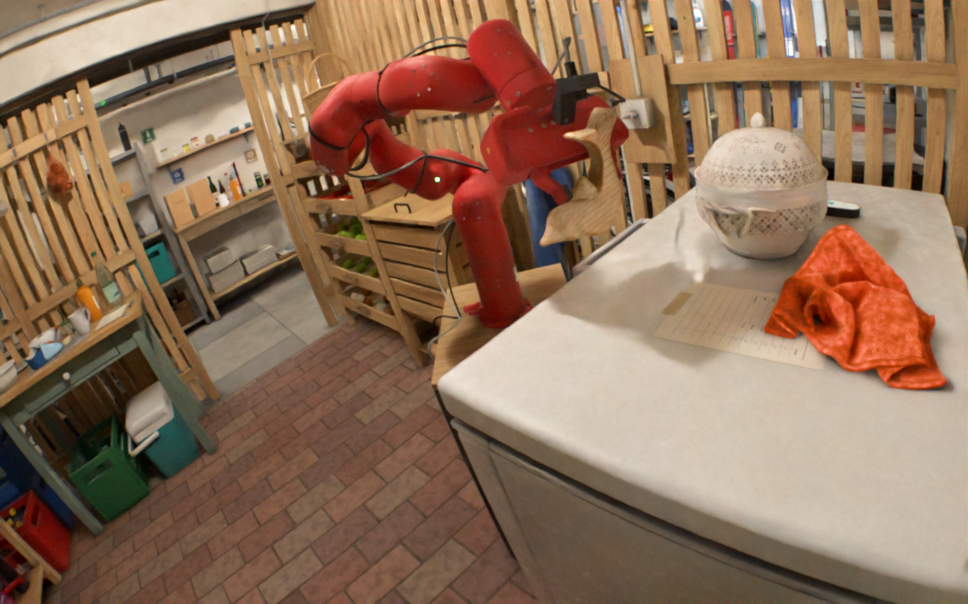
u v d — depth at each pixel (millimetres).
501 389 514
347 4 1967
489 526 1280
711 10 1009
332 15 2072
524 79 509
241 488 1538
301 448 1731
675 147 1294
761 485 325
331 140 675
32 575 860
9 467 1032
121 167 2733
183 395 1947
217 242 3586
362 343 2481
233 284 3469
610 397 467
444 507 1372
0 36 772
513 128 499
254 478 1585
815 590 284
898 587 223
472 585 1097
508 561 1156
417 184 856
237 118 3493
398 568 1170
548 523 547
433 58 519
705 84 4127
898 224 673
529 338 599
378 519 1357
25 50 973
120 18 1303
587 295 672
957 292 463
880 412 349
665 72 1161
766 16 927
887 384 371
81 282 1405
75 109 1344
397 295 1944
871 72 808
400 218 1580
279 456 1698
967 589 183
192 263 3073
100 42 1263
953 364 363
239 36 1913
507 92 520
